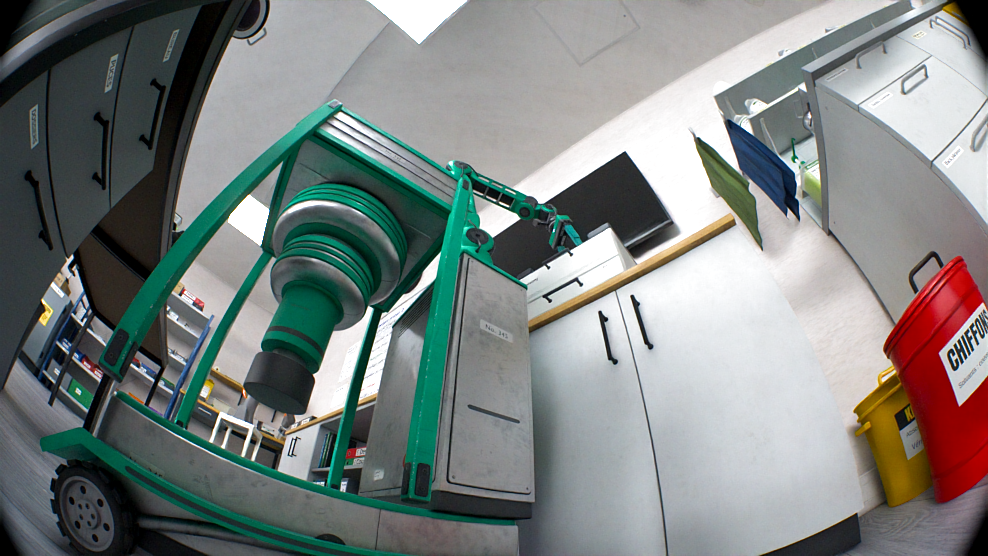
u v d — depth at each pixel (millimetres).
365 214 668
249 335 3624
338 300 645
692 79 1766
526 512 490
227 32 337
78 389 1278
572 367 828
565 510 610
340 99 2096
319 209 631
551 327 958
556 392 818
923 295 178
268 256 857
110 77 161
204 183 2511
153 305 248
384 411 733
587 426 702
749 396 482
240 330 3544
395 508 382
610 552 489
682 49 1714
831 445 313
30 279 133
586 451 667
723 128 1373
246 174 422
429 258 879
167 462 218
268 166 462
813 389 389
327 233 667
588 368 792
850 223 580
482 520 448
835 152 509
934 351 148
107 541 87
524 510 490
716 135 1389
